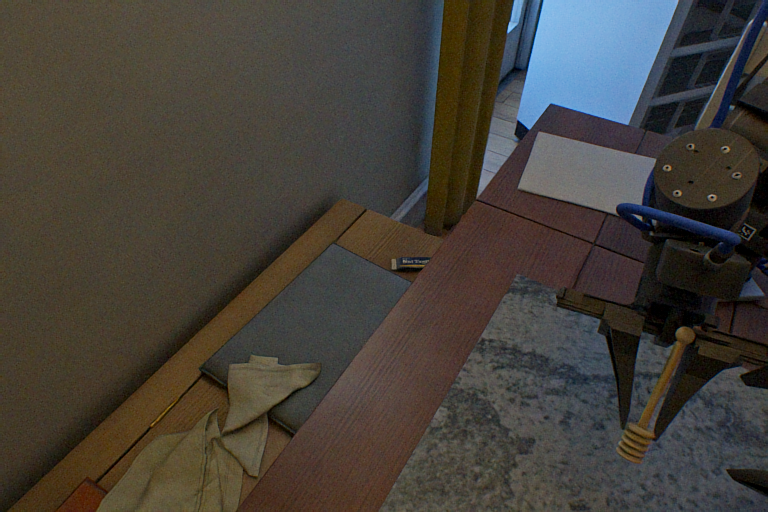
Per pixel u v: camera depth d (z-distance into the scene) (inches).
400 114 55.19
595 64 66.17
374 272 40.43
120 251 29.94
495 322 23.87
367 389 21.38
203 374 35.39
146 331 34.42
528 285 25.52
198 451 30.28
